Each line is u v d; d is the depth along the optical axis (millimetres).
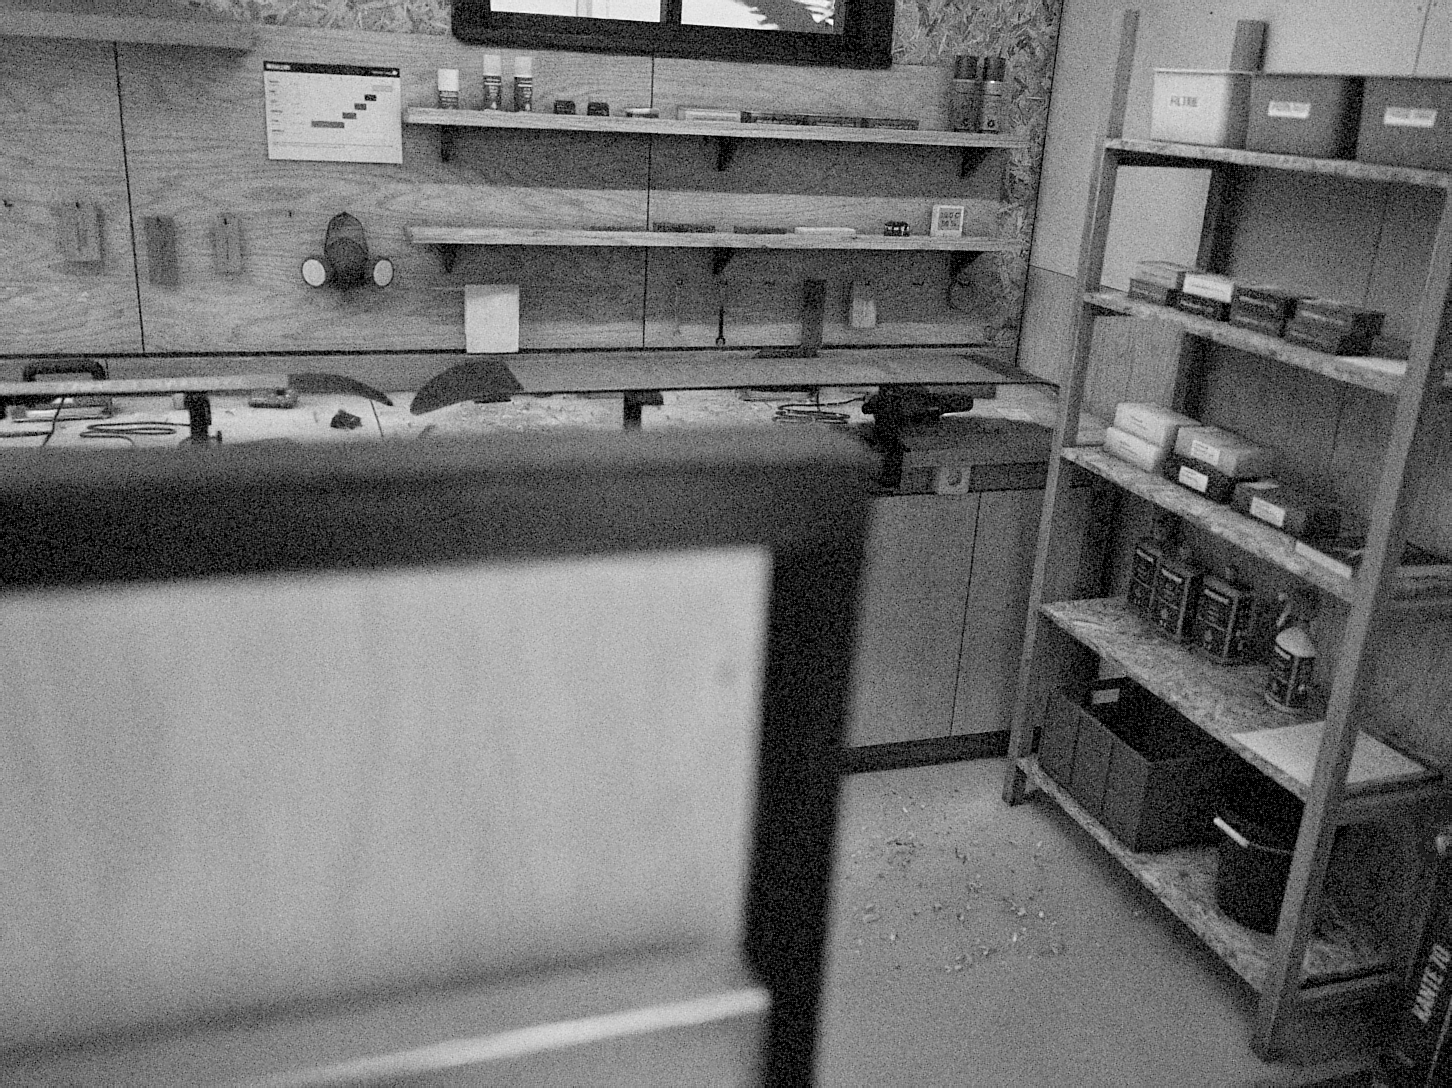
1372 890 2695
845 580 722
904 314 3677
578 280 3357
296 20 2977
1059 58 3565
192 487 598
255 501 608
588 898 740
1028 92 3591
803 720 745
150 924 662
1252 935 2627
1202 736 3085
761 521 694
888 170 3519
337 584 633
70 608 598
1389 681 2621
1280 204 2824
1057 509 3061
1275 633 2915
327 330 3205
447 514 639
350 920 697
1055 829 3233
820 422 763
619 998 707
